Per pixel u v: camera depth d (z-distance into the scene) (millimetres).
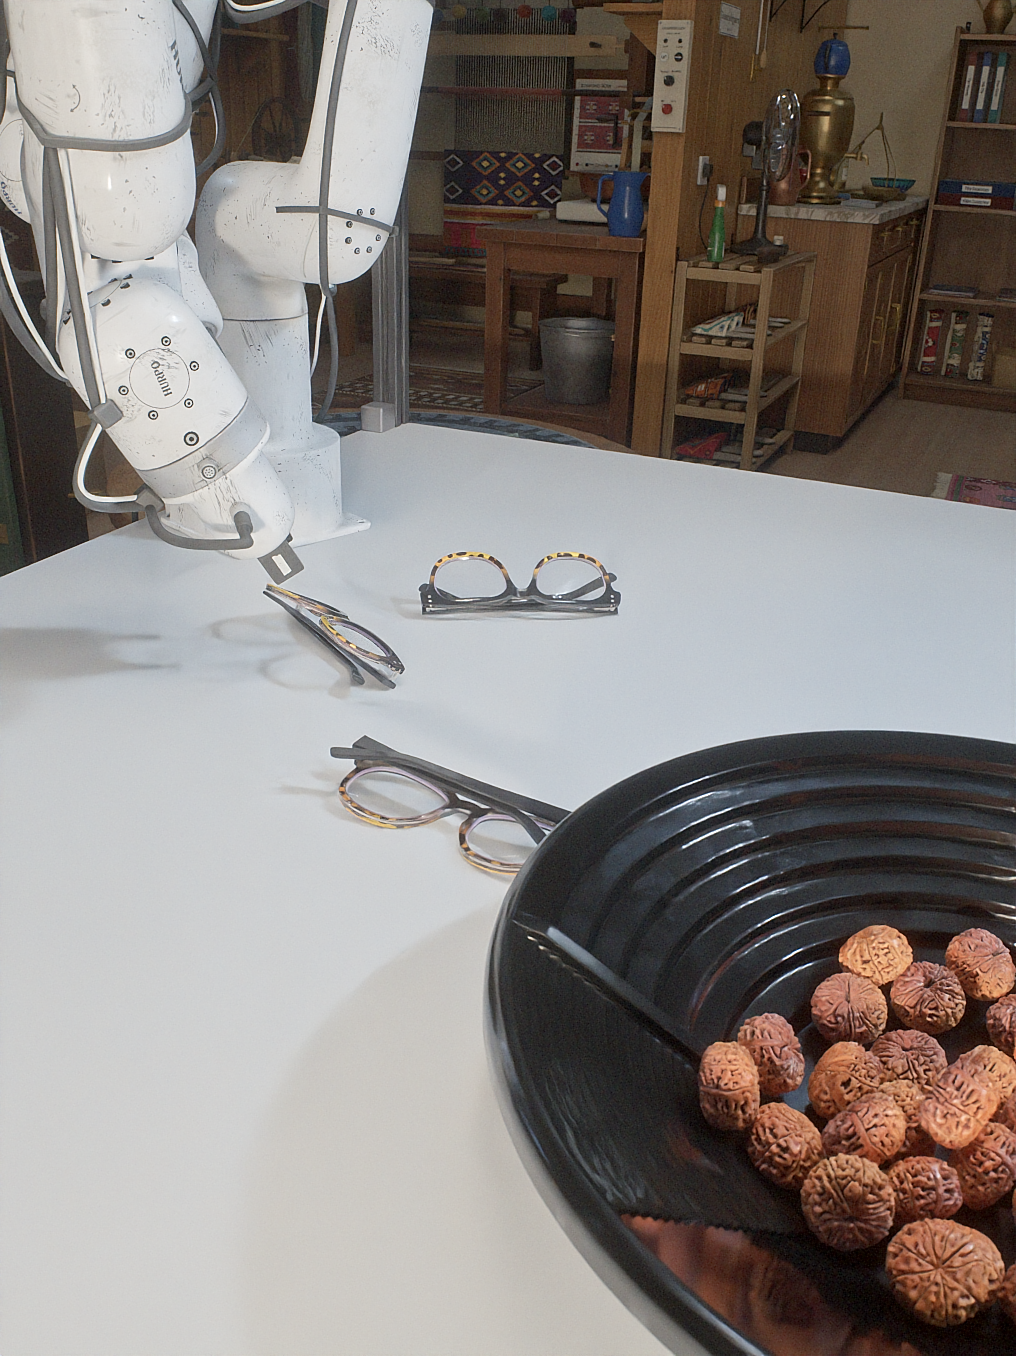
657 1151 344
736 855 487
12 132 715
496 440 1270
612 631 809
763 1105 413
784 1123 381
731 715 700
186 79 777
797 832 499
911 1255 327
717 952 453
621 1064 376
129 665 737
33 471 2223
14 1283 347
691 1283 278
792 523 1040
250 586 864
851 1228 349
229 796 601
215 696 702
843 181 5406
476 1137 405
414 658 759
